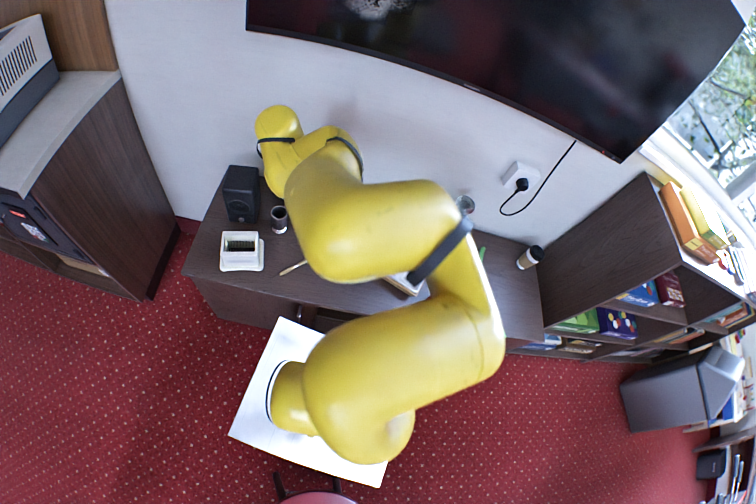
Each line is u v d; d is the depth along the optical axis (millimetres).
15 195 409
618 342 1255
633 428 1465
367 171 951
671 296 969
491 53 508
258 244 825
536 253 1017
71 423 838
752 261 766
